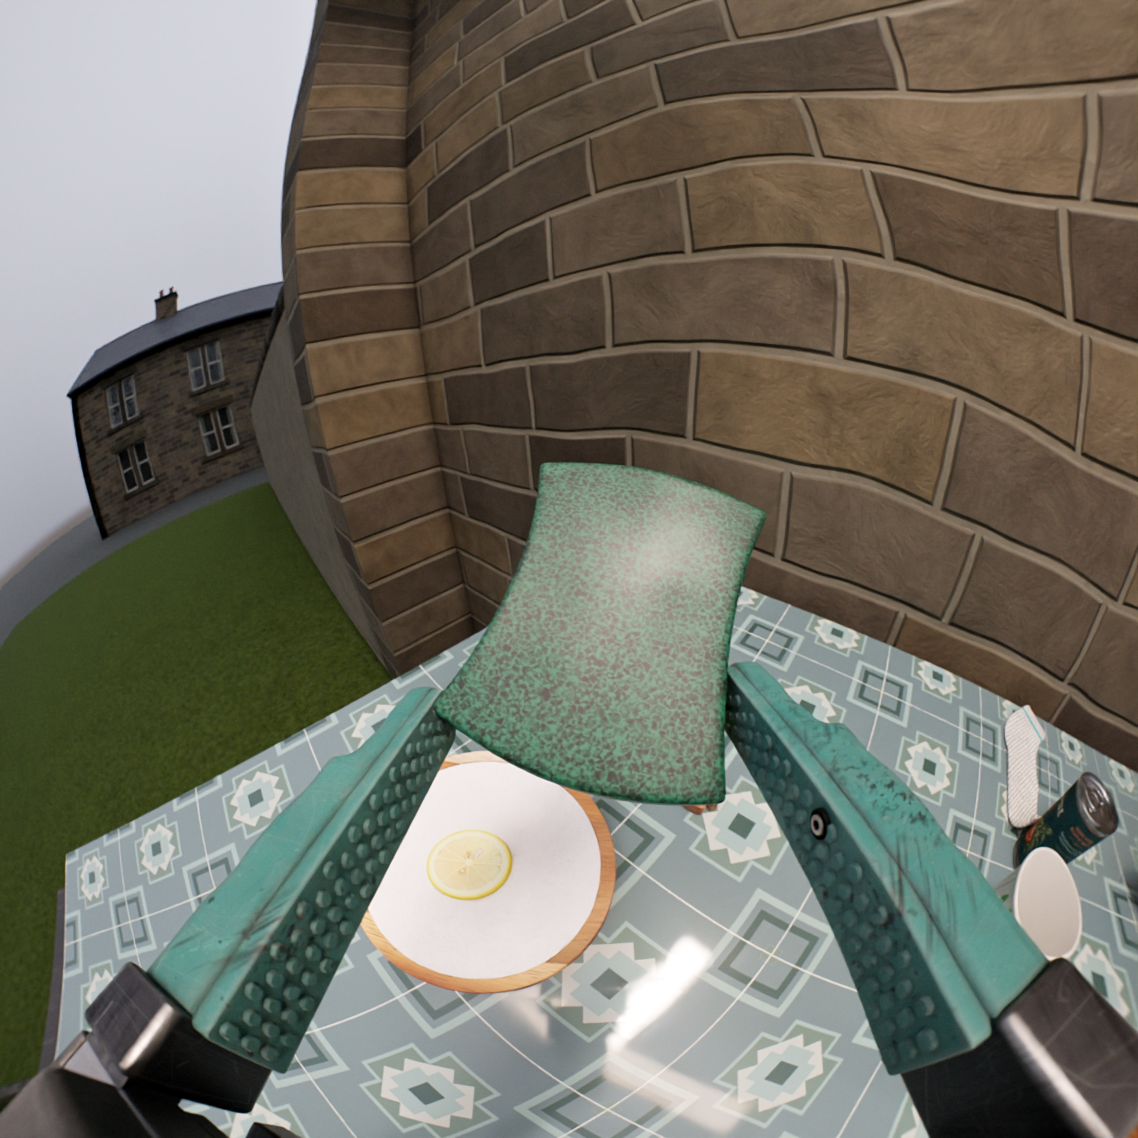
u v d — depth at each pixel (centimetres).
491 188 56.5
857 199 19.9
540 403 76.7
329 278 74.6
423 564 129.8
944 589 33.6
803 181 23.4
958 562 31.1
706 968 15.2
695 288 43.4
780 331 38.3
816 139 16.8
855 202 20.4
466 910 19.4
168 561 339.4
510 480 95.8
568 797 27.1
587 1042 11.5
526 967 15.9
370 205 70.1
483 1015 13.5
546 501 10.8
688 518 10.0
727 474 53.7
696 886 20.8
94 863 11.5
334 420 92.8
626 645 8.6
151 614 228.8
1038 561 20.2
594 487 10.8
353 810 5.1
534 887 20.9
